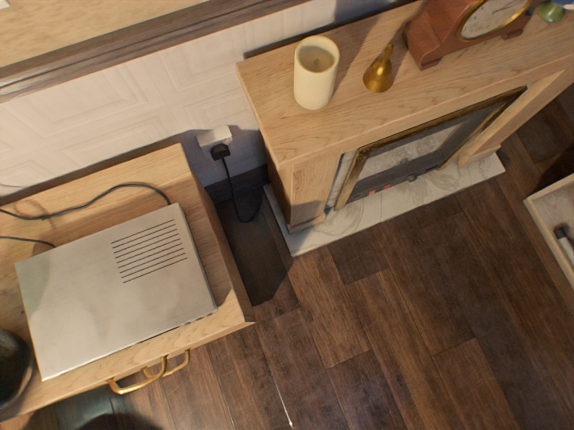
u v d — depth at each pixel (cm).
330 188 131.4
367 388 146.8
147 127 99.2
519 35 87.6
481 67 85.5
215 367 147.8
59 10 61.6
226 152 114.9
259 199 164.1
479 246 160.7
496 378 148.4
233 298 93.6
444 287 156.4
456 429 143.9
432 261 158.9
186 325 92.0
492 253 160.1
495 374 148.8
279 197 146.4
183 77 87.2
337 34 87.0
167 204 99.0
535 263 159.4
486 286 156.8
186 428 142.5
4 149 86.1
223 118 109.2
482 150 155.1
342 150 92.3
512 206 165.1
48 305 87.6
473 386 147.6
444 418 144.7
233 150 129.6
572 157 171.0
